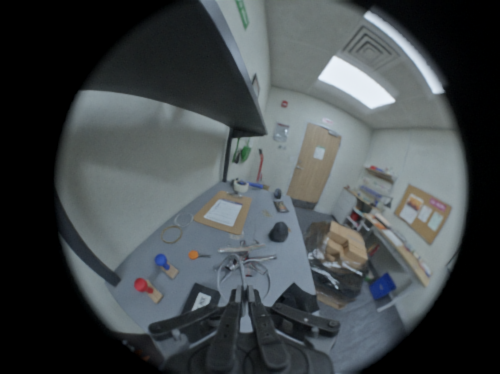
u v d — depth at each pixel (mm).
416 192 535
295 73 1048
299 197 2482
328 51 422
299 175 2278
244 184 728
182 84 90
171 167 305
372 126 1422
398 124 727
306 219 2140
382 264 808
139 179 181
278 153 2164
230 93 136
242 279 96
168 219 328
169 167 295
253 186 800
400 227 735
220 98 159
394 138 949
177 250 235
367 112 1122
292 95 1634
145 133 161
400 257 397
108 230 79
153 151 209
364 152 1807
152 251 187
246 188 713
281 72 1110
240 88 117
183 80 80
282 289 211
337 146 1897
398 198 893
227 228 388
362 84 620
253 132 653
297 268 281
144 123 145
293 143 2042
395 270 515
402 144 782
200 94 135
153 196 244
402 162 828
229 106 206
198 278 188
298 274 260
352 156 1915
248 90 121
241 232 389
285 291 204
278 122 1887
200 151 459
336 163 2053
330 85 1021
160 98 118
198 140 415
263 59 671
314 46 429
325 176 2200
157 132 199
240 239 358
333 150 1948
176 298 117
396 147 934
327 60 563
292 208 663
